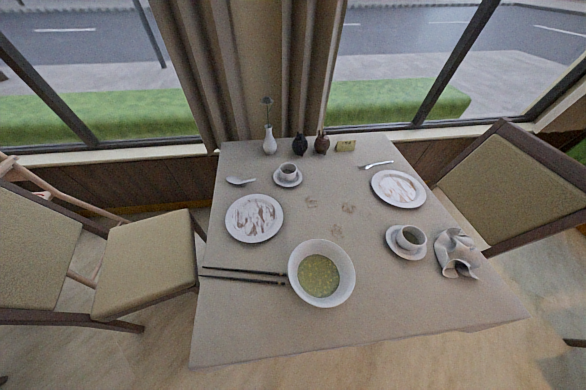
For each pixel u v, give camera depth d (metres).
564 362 0.978
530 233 0.667
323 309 0.473
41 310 0.604
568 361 0.981
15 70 0.830
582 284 1.219
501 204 0.741
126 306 0.739
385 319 0.460
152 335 1.045
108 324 0.806
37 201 0.704
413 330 0.447
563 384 0.927
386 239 0.576
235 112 0.912
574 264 1.300
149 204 1.495
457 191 0.897
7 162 0.771
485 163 0.791
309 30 0.710
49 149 1.137
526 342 1.030
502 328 1.070
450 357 0.990
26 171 0.848
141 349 1.007
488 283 0.513
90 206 1.117
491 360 0.983
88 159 1.118
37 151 1.139
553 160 0.619
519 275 1.253
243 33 0.754
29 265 0.611
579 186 0.570
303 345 0.429
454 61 1.013
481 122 1.354
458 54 0.990
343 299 0.423
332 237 0.599
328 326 0.451
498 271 1.269
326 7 0.675
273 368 0.961
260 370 0.956
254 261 0.550
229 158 0.842
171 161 1.193
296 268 0.505
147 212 1.564
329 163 0.823
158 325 1.074
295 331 0.445
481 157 0.804
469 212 0.848
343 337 0.438
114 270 0.818
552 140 1.449
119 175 1.233
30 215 0.664
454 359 0.985
